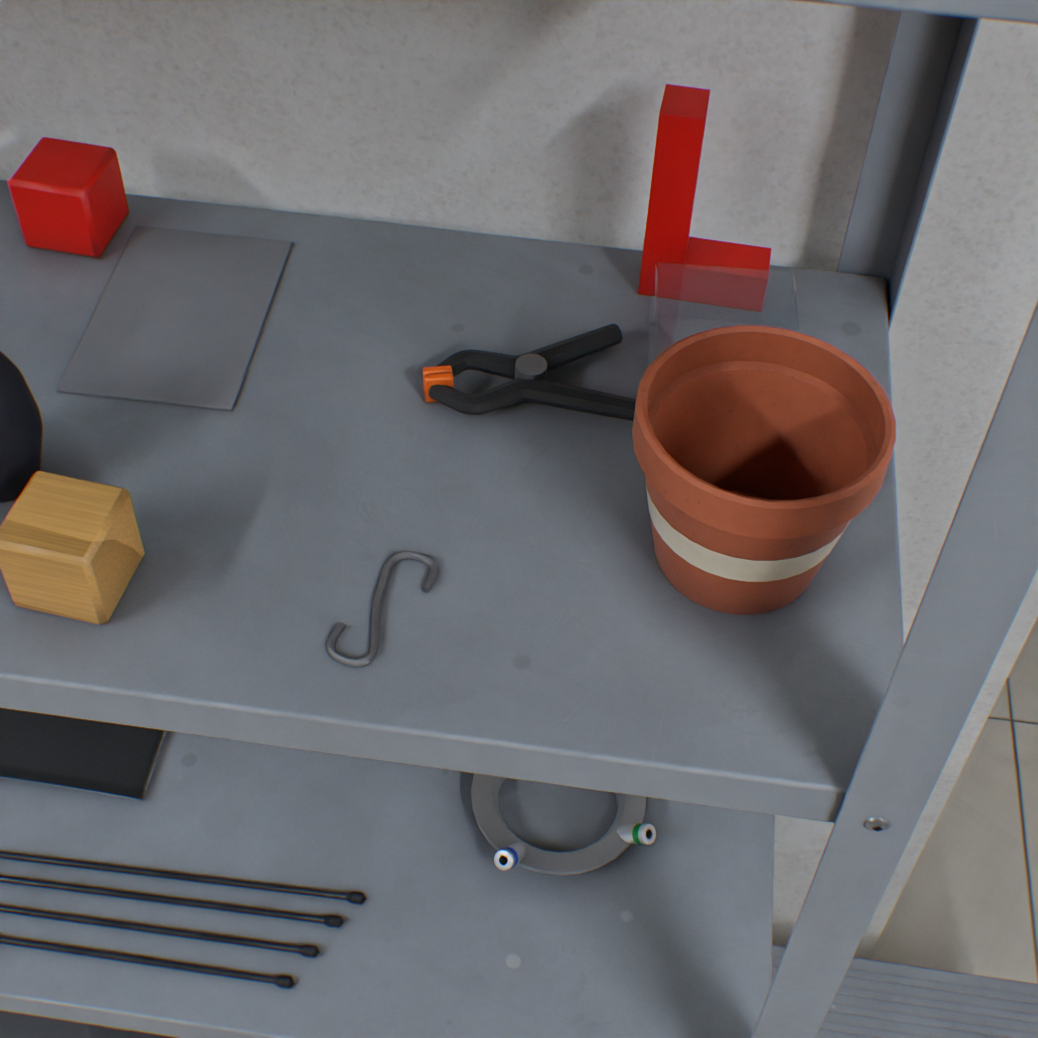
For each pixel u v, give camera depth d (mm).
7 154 966
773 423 724
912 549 1130
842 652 694
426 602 707
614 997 991
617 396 786
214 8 863
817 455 716
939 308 952
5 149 963
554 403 789
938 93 791
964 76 827
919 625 543
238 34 873
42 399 793
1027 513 491
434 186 936
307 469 764
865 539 742
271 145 931
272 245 885
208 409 792
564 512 749
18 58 908
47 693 678
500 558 727
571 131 891
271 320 842
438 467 768
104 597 681
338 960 1003
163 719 680
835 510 630
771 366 709
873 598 717
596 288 869
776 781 647
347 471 764
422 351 828
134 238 885
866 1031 1450
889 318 871
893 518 752
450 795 1092
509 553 730
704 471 743
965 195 885
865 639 700
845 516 638
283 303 852
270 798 1086
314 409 794
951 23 760
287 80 893
